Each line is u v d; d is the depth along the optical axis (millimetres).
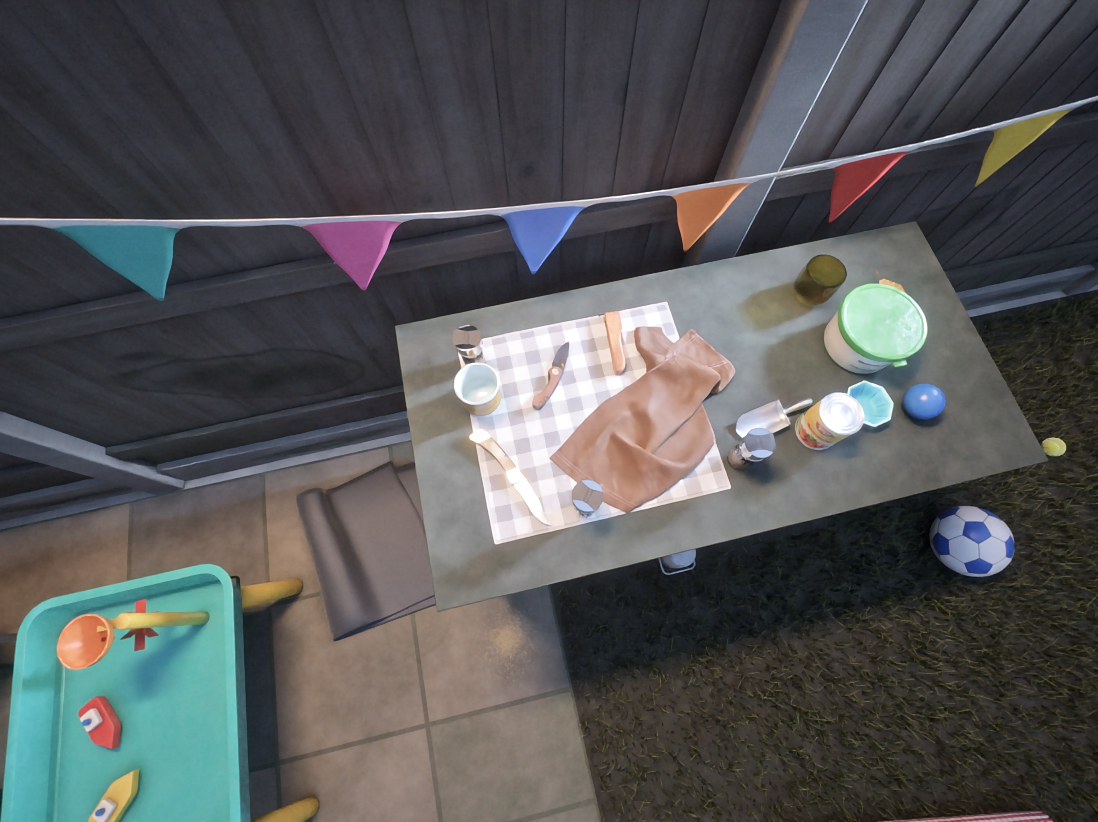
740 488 997
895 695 1679
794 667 1708
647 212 1104
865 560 1820
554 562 952
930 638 1692
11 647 1726
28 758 1243
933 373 1076
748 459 930
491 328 1111
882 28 845
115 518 1868
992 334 2112
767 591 1786
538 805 1581
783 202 1219
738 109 935
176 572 1358
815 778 1604
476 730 1648
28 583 1793
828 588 1789
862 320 1005
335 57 697
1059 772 1607
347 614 1698
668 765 1617
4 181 744
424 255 1068
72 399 1296
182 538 1844
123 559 1820
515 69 769
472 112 819
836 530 1803
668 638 1728
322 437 1827
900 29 855
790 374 1075
